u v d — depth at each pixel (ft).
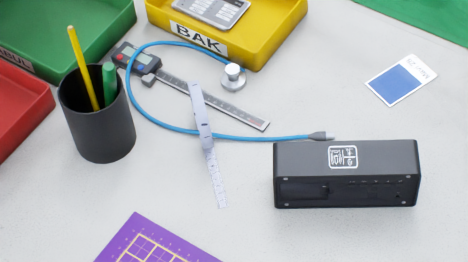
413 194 3.201
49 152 3.514
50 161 3.488
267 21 3.846
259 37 3.794
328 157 3.145
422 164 3.373
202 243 3.230
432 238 3.184
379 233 3.209
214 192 3.355
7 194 3.409
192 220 3.290
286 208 3.288
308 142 3.189
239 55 3.654
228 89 3.635
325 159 3.141
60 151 3.514
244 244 3.217
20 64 3.748
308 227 3.242
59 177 3.441
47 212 3.349
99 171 3.446
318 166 3.125
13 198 3.396
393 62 3.679
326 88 3.619
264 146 3.468
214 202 3.330
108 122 3.272
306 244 3.201
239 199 3.331
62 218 3.330
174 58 3.766
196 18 3.875
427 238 3.186
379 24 3.808
